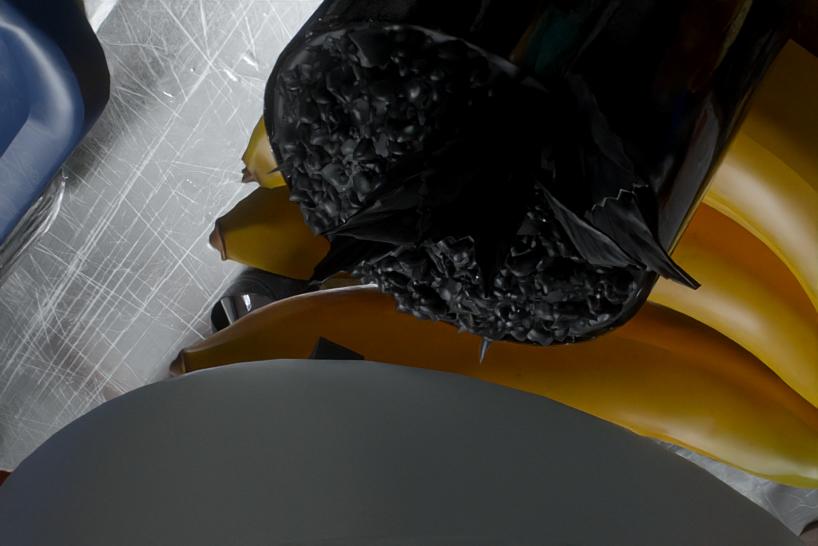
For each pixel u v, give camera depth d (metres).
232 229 0.460
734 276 0.438
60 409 0.749
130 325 0.669
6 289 0.697
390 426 0.111
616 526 0.106
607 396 0.464
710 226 0.442
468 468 0.108
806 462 0.438
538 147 0.257
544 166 0.266
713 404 0.453
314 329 0.457
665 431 0.463
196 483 0.104
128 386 0.704
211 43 0.529
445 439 0.111
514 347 0.463
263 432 0.110
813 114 0.371
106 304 0.667
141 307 0.656
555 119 0.257
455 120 0.266
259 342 0.456
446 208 0.234
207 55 0.534
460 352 0.463
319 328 0.457
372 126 0.273
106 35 0.550
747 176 0.379
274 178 0.421
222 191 0.579
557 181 0.249
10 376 0.750
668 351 0.459
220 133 0.558
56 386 0.735
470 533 0.100
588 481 0.111
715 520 0.114
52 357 0.719
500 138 0.254
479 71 0.264
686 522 0.111
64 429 0.122
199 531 0.098
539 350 0.464
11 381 0.753
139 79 0.558
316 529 0.098
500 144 0.252
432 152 0.268
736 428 0.449
